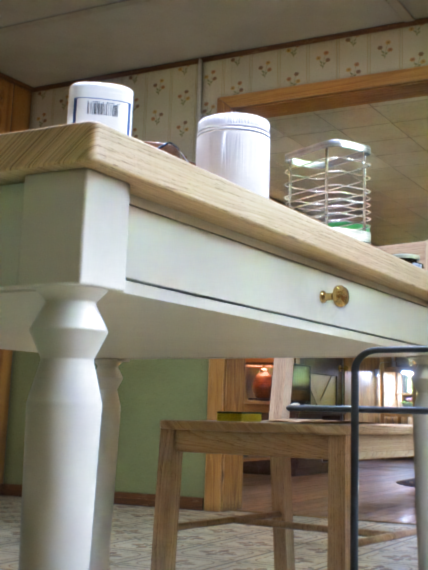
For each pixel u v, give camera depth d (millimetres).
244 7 3763
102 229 787
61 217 777
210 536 3086
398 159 5950
